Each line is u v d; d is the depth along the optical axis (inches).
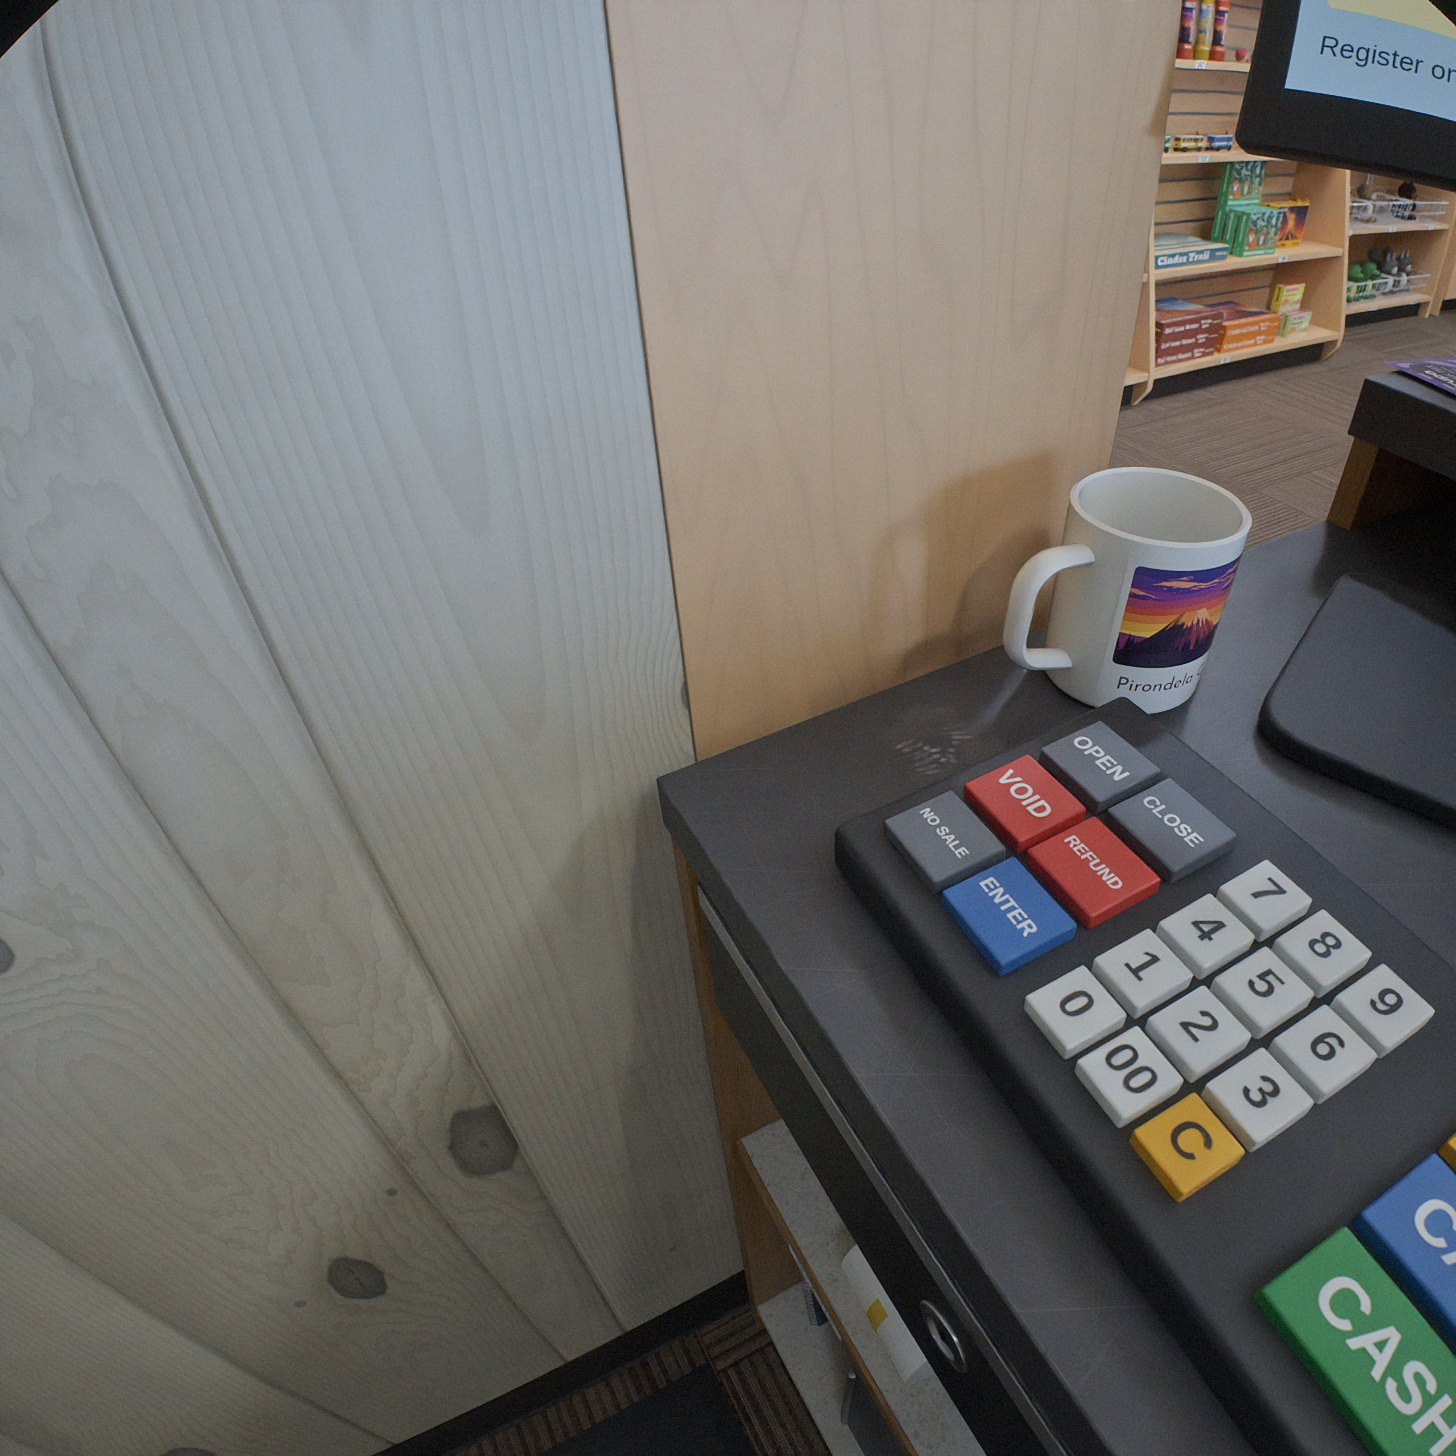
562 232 11.06
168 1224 18.53
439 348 11.21
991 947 11.59
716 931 16.10
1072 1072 10.49
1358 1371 7.41
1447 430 18.28
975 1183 10.45
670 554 15.15
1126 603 15.22
